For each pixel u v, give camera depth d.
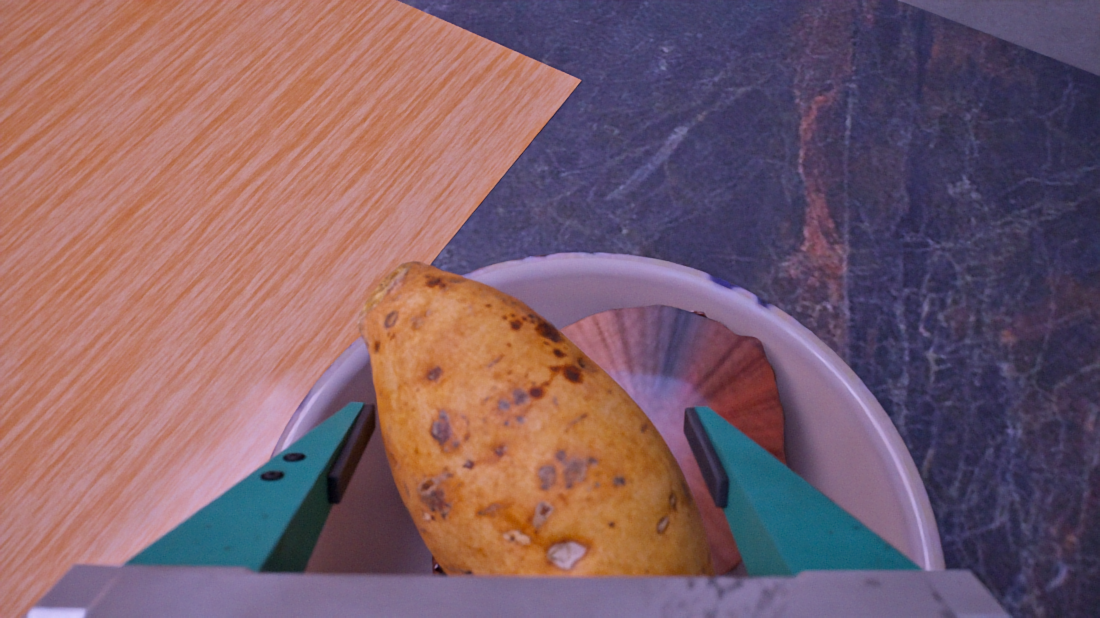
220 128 0.456
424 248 0.413
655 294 0.283
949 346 0.381
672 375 0.260
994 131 0.446
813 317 0.390
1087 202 0.421
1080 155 0.437
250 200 0.431
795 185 0.430
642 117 0.455
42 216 0.428
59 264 0.413
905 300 0.394
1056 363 0.376
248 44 0.489
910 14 0.493
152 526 0.345
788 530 0.115
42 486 0.355
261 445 0.362
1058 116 0.451
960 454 0.355
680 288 0.278
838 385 0.256
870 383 0.373
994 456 0.354
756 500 0.124
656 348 0.263
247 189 0.434
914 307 0.392
